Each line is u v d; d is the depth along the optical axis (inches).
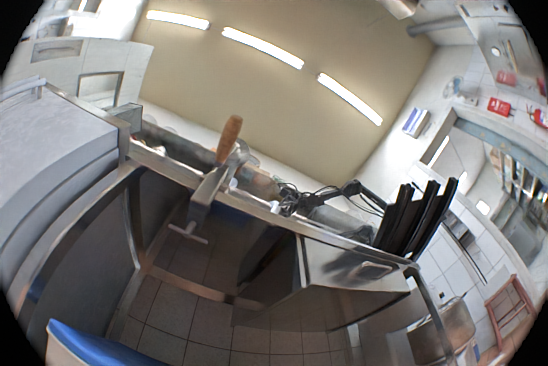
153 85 76.68
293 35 66.96
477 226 28.53
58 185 5.02
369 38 64.06
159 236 18.51
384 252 22.40
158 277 23.68
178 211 16.10
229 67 75.72
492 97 24.14
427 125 62.23
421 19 45.03
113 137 9.88
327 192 35.19
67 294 4.88
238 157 19.15
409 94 78.37
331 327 22.36
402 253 23.76
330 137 96.02
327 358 23.99
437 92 57.22
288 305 14.50
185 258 20.70
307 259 13.53
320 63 74.57
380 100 82.70
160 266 22.85
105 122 9.52
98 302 9.92
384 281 15.43
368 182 94.02
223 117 90.02
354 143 97.46
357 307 16.59
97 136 7.99
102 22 28.73
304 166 105.93
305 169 107.00
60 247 3.93
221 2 54.76
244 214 14.66
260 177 53.33
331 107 86.92
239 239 18.02
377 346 23.56
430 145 58.89
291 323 18.94
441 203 19.34
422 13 39.92
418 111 67.51
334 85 79.07
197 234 17.83
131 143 32.89
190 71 75.15
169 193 14.93
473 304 17.95
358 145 98.04
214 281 23.87
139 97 79.26
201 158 49.84
